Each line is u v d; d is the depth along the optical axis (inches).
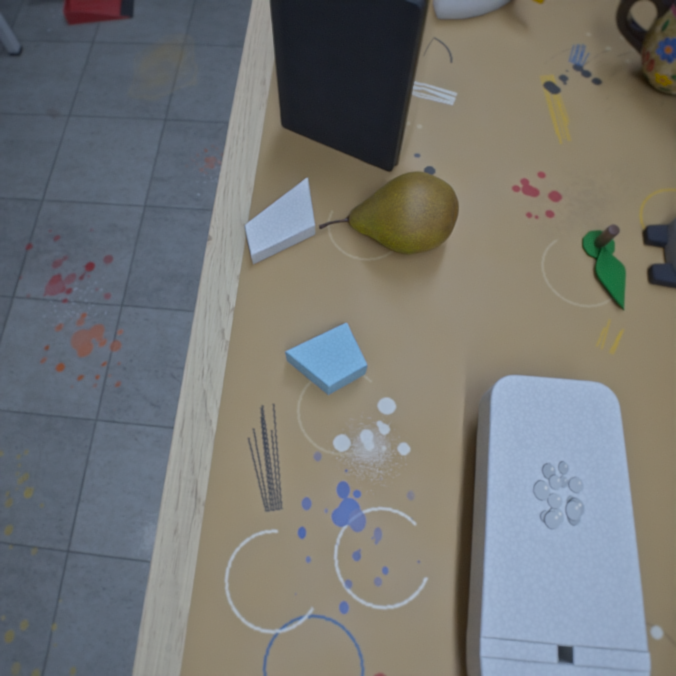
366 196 22.92
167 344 54.18
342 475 19.18
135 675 17.31
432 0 16.62
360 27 17.60
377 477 19.12
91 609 46.35
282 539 18.55
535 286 21.30
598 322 20.72
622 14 22.58
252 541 18.56
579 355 20.31
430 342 20.69
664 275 20.77
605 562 15.39
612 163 23.08
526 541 15.67
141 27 68.71
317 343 19.59
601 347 20.39
